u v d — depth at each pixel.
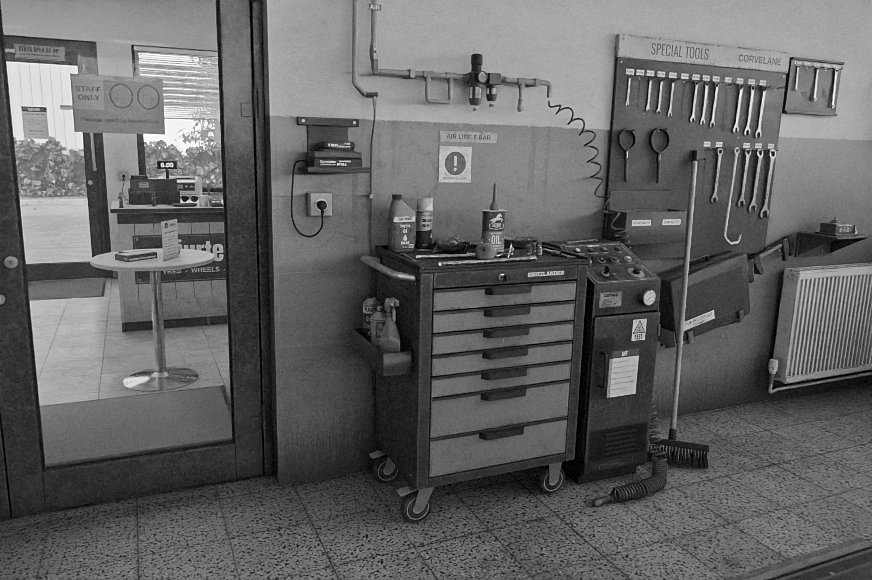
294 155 2.603
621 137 3.174
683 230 3.264
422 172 2.828
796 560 2.406
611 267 2.843
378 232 2.801
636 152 3.225
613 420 2.860
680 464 3.128
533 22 2.902
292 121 2.575
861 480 3.017
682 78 3.250
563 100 3.035
